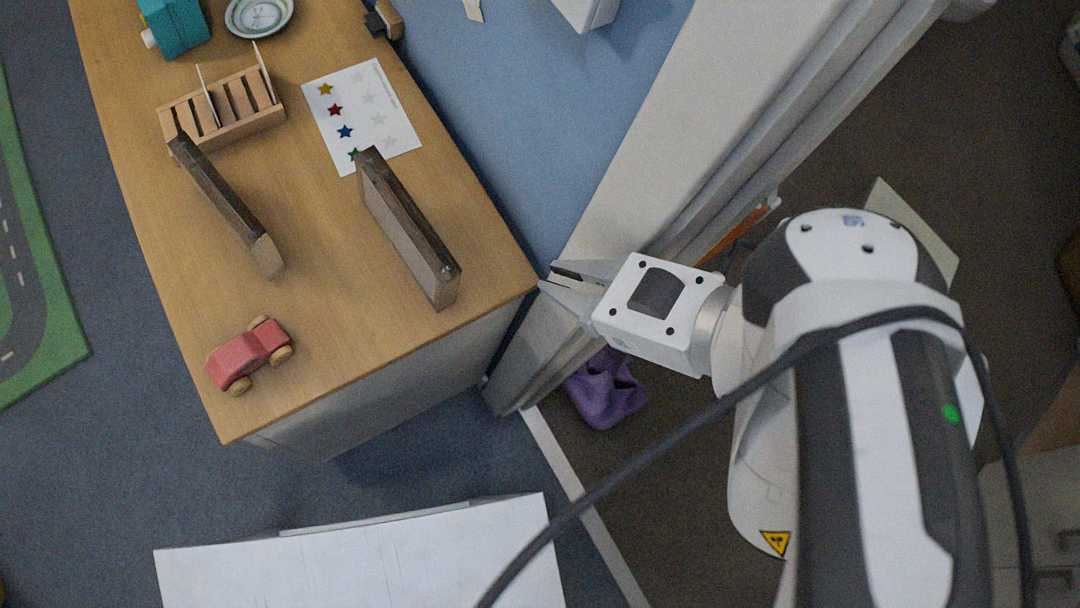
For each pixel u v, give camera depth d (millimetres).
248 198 778
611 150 507
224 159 793
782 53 272
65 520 1359
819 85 299
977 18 2036
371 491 1422
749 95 310
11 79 1738
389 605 697
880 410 173
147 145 797
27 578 1304
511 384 1156
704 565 1383
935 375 176
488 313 761
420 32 776
